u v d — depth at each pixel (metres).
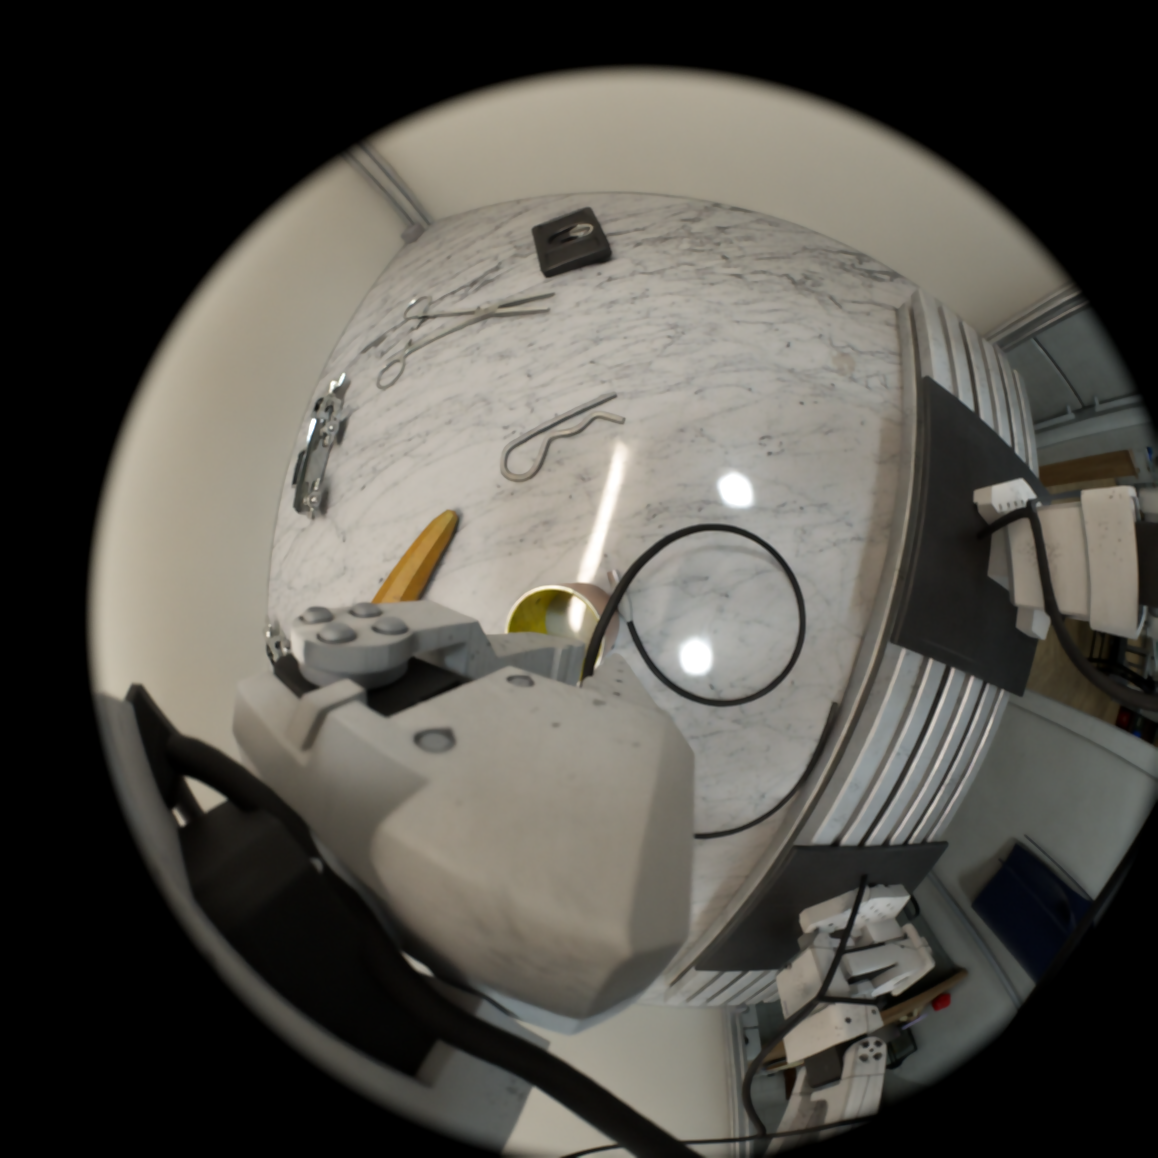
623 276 0.156
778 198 0.107
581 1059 0.143
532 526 0.182
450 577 0.189
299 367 0.143
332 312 0.137
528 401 0.173
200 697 0.116
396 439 0.180
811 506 0.171
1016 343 0.088
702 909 0.211
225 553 0.139
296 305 0.090
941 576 0.126
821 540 0.173
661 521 0.178
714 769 0.193
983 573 0.123
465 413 0.176
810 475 0.169
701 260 0.150
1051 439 0.440
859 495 0.168
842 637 0.179
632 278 0.156
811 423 0.164
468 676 0.063
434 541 0.171
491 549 0.185
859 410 0.160
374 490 0.185
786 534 0.174
